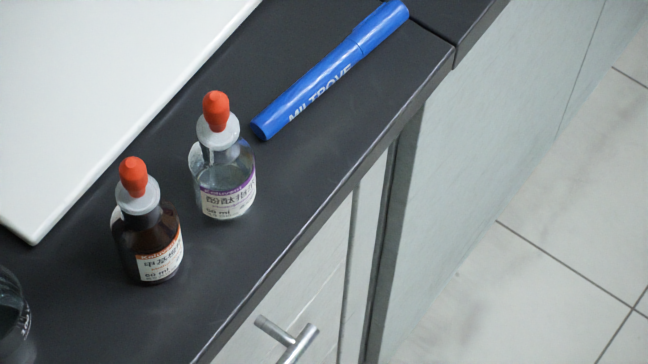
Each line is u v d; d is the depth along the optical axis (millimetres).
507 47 1171
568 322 1750
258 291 850
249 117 899
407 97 909
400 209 1203
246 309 850
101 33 908
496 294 1765
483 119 1262
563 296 1767
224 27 913
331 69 898
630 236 1808
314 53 923
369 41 910
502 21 1097
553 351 1732
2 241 854
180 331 830
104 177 876
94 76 893
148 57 900
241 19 921
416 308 1563
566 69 1504
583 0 1352
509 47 1178
